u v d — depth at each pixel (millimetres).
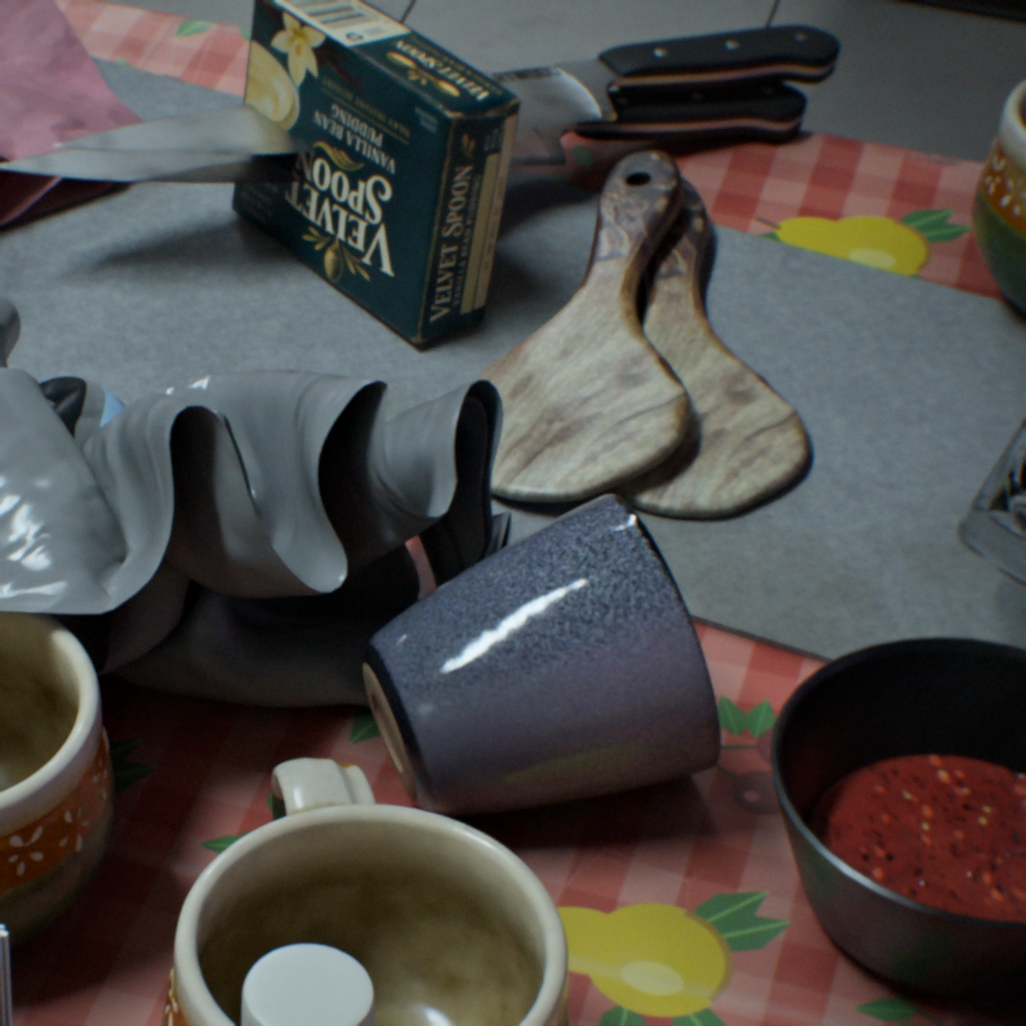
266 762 861
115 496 842
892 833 819
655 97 1117
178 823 841
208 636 857
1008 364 1018
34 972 796
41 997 789
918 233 1086
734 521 948
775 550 937
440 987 771
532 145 1081
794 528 946
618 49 1109
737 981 799
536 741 803
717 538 941
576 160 1119
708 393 986
